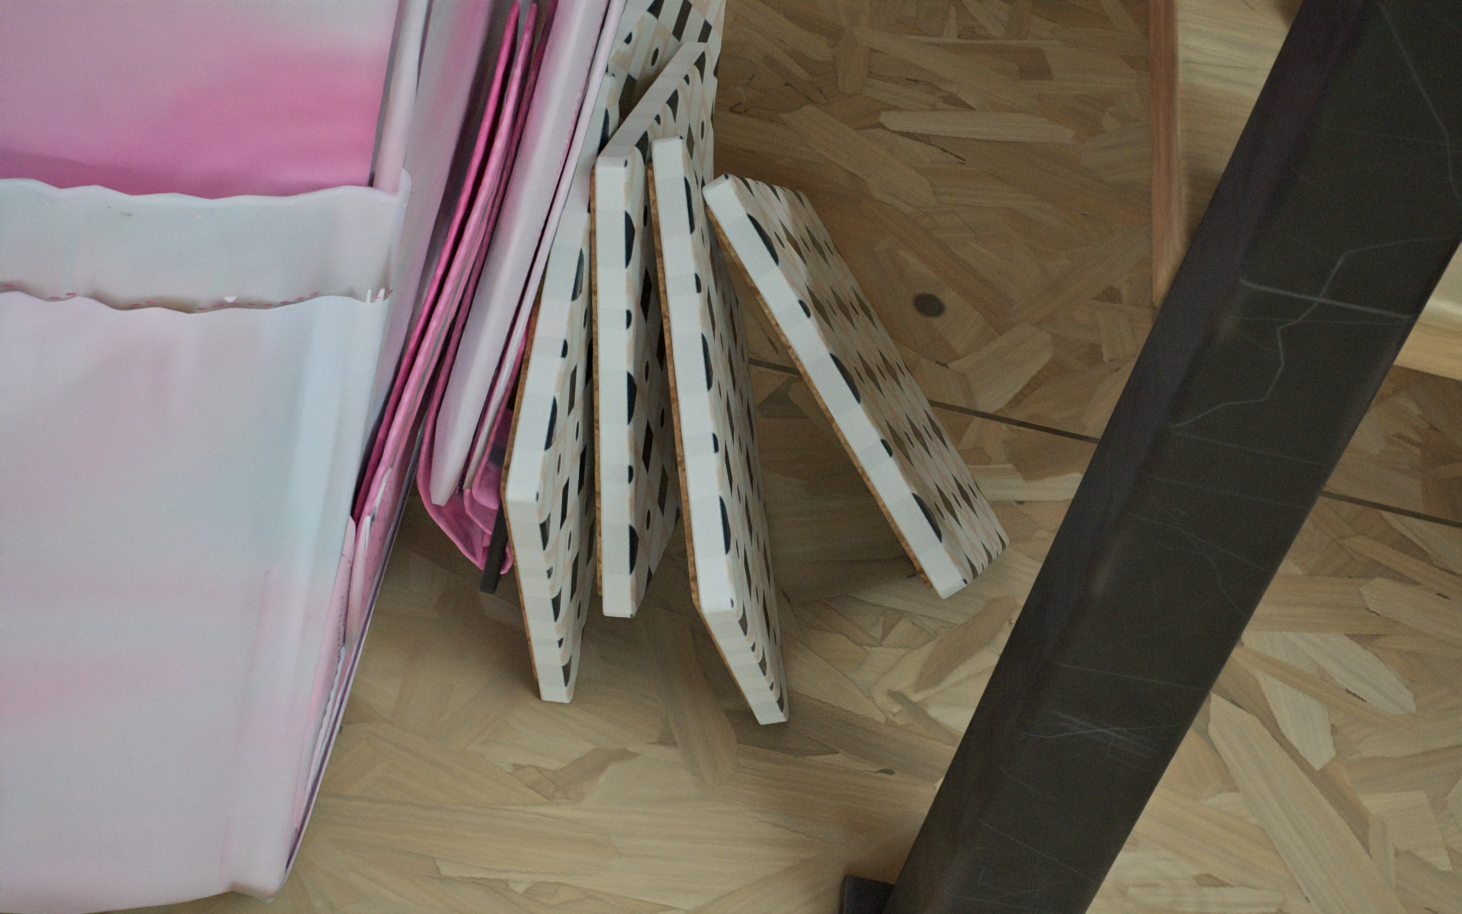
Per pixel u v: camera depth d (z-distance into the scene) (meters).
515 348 0.533
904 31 0.799
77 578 0.437
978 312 0.726
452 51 0.438
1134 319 0.739
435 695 0.604
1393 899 0.627
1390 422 0.734
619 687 0.617
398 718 0.598
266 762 0.485
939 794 0.549
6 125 0.398
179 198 0.387
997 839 0.516
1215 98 0.476
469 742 0.598
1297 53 0.402
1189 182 0.459
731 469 0.557
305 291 0.407
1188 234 0.450
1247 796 0.637
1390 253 0.404
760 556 0.600
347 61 0.385
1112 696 0.482
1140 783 0.499
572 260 0.546
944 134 0.772
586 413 0.578
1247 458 0.437
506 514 0.536
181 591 0.444
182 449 0.421
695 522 0.531
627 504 0.570
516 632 0.621
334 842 0.573
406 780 0.588
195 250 0.393
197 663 0.458
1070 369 0.720
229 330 0.407
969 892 0.529
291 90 0.388
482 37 0.492
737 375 0.607
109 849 0.487
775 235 0.589
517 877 0.578
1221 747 0.645
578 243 0.548
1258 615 0.676
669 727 0.613
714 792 0.604
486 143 0.488
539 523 0.531
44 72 0.390
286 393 0.421
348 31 0.381
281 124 0.393
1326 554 0.696
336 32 0.381
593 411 0.590
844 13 0.799
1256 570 0.456
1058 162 0.776
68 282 0.394
